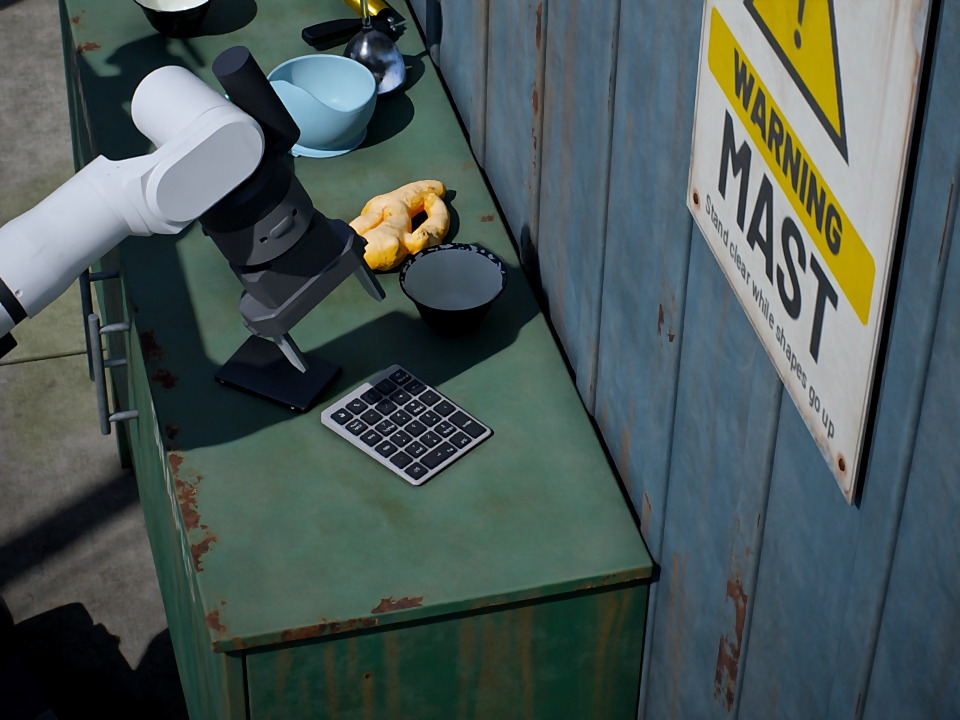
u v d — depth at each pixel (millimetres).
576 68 2103
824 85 1489
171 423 2168
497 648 2066
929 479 1432
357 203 2446
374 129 2553
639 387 2045
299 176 2481
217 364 2236
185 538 2057
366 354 2254
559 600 2050
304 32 2656
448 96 2649
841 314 1514
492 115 2450
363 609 1988
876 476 1499
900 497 1474
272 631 1965
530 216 2318
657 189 1912
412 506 2090
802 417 1613
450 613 2008
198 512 2075
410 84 2624
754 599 1805
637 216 1979
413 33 2708
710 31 1694
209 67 2641
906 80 1359
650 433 2004
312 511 2081
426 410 2180
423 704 2084
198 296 2317
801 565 1687
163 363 2235
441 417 2174
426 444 2144
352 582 2012
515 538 2061
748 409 1760
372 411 2170
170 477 2126
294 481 2111
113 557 3423
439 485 2113
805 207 1553
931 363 1406
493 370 2241
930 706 1474
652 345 1988
